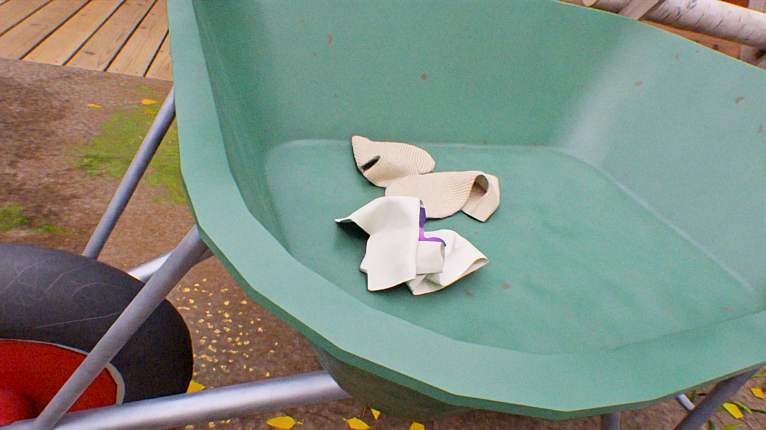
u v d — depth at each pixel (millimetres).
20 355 407
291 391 412
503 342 432
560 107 839
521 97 794
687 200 707
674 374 116
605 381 108
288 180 566
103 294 403
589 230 644
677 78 760
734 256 644
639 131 790
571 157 849
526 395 100
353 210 547
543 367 107
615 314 506
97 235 478
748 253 632
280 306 103
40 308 369
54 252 394
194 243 275
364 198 574
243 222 123
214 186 133
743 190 653
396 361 99
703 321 535
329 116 657
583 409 100
